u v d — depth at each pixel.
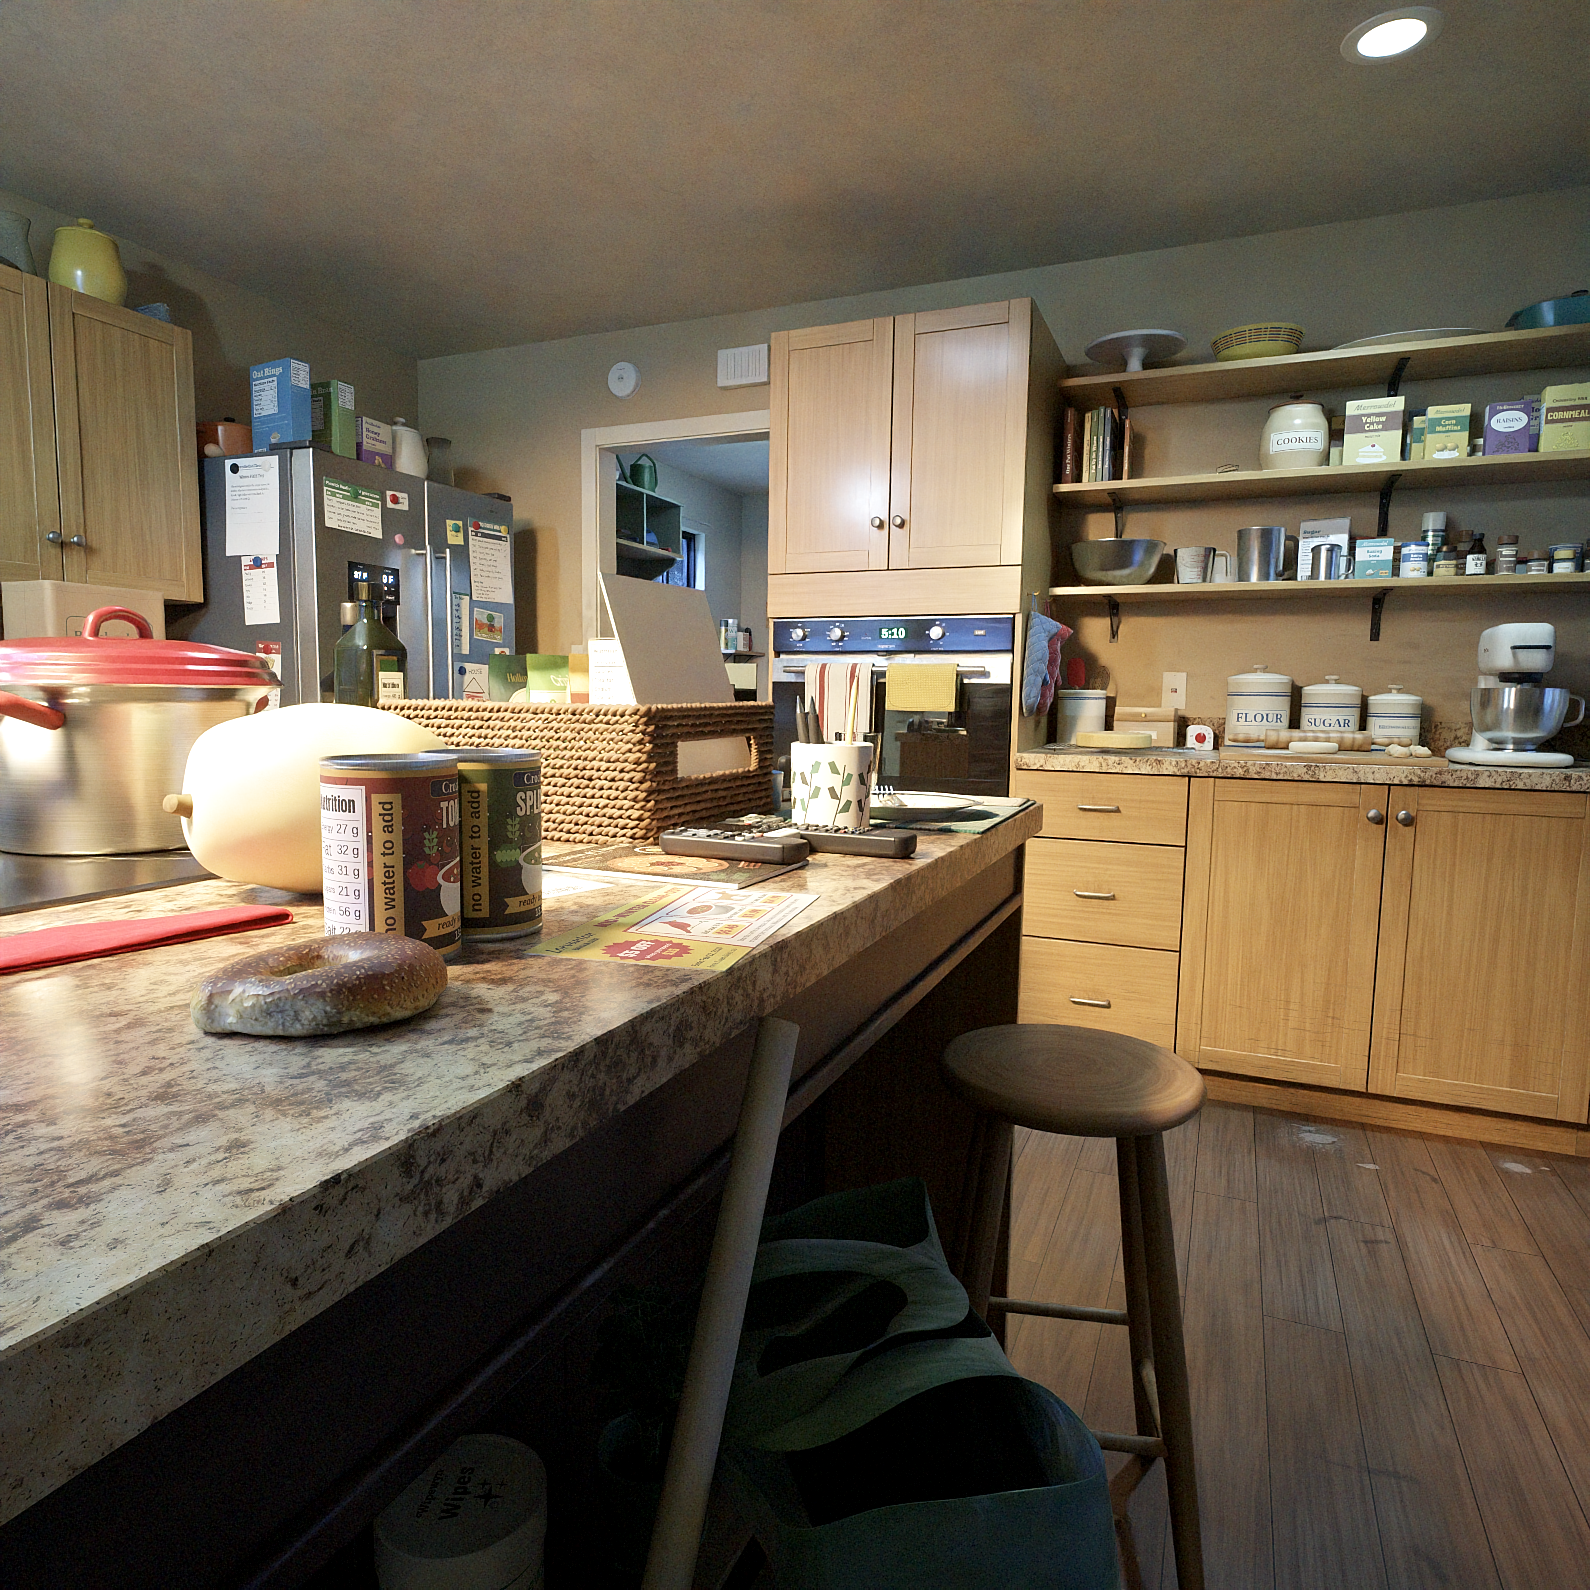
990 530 2.832
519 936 0.633
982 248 3.168
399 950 0.479
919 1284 0.652
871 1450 0.820
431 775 0.557
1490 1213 2.185
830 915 0.714
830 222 3.007
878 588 2.967
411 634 3.321
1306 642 3.091
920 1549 0.492
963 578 2.866
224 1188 0.312
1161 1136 1.190
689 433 3.831
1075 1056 1.319
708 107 2.426
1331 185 2.753
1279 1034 2.652
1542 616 2.854
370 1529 0.784
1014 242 3.123
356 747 0.723
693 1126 0.605
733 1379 0.601
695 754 1.141
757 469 6.320
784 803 1.440
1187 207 2.886
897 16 2.092
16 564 2.627
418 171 2.744
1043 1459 0.586
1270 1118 2.668
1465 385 2.877
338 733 0.723
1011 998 1.526
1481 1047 2.475
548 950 0.601
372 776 0.542
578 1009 0.492
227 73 2.318
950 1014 1.565
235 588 3.096
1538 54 2.187
